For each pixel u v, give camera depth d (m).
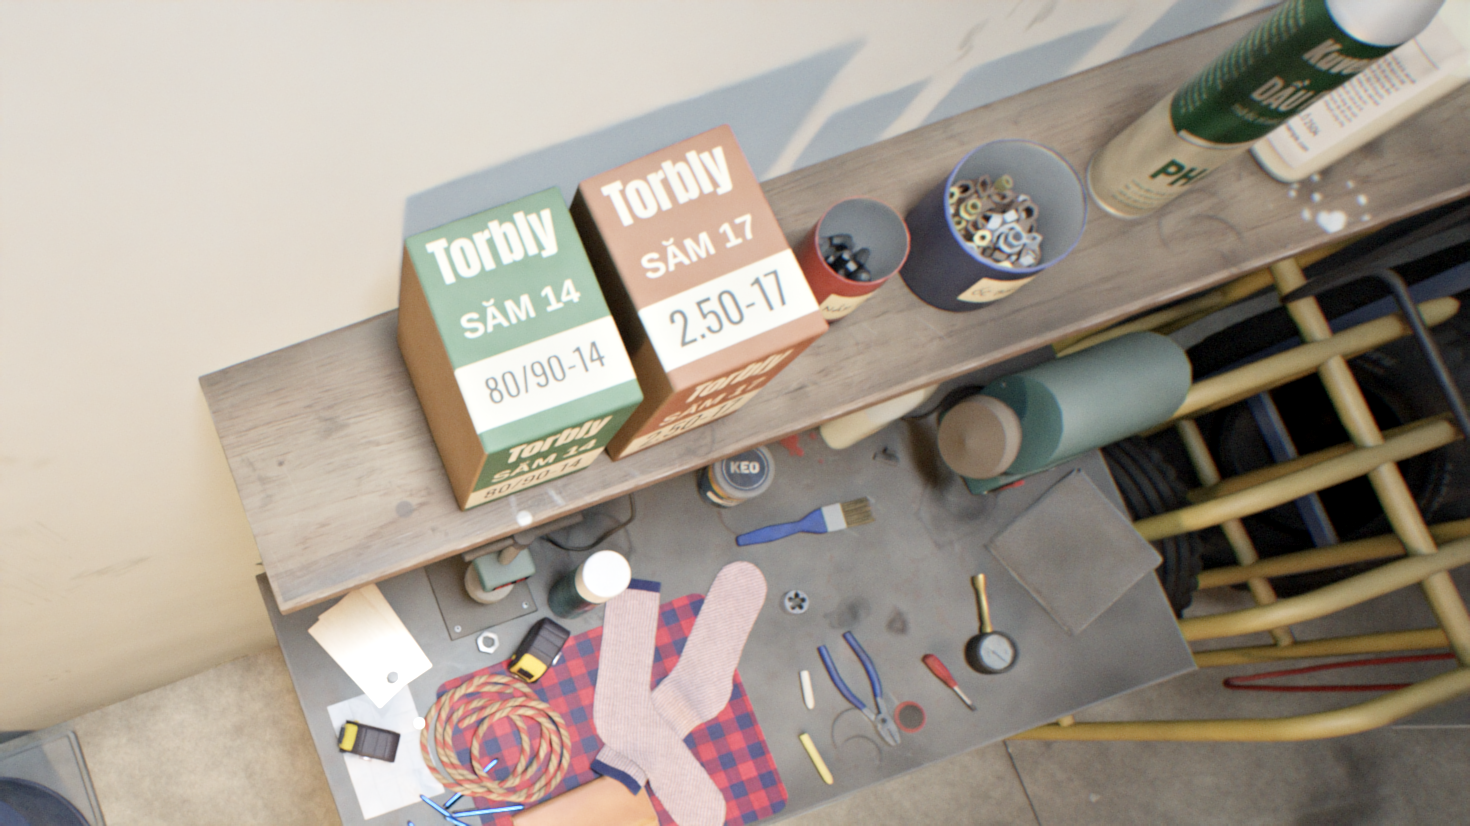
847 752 1.109
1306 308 1.151
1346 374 1.139
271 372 0.581
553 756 1.098
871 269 0.561
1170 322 1.430
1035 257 0.560
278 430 0.577
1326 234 0.585
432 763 1.099
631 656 1.116
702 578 1.132
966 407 1.002
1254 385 1.140
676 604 1.127
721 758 1.108
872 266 0.559
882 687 1.117
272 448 0.576
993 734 1.110
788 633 1.124
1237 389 1.136
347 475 0.574
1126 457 1.404
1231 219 0.586
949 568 1.131
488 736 1.113
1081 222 0.532
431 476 0.573
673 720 1.108
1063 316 0.581
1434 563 1.108
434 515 0.571
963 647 1.121
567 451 0.506
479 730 1.102
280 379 0.580
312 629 1.126
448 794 1.107
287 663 1.125
